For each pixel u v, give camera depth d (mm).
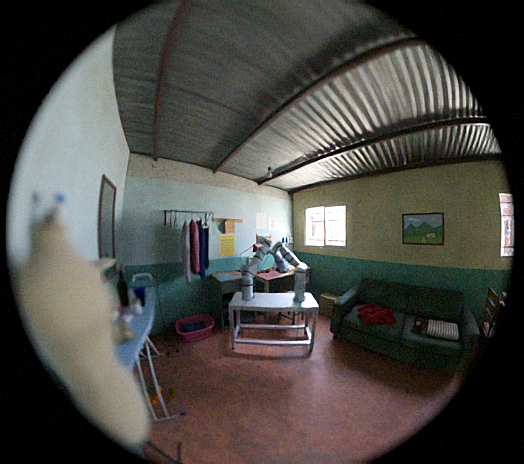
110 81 441
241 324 1860
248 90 802
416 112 635
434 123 605
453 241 1013
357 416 569
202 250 1572
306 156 1643
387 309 1359
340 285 2293
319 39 392
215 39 421
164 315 1686
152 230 1640
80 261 206
